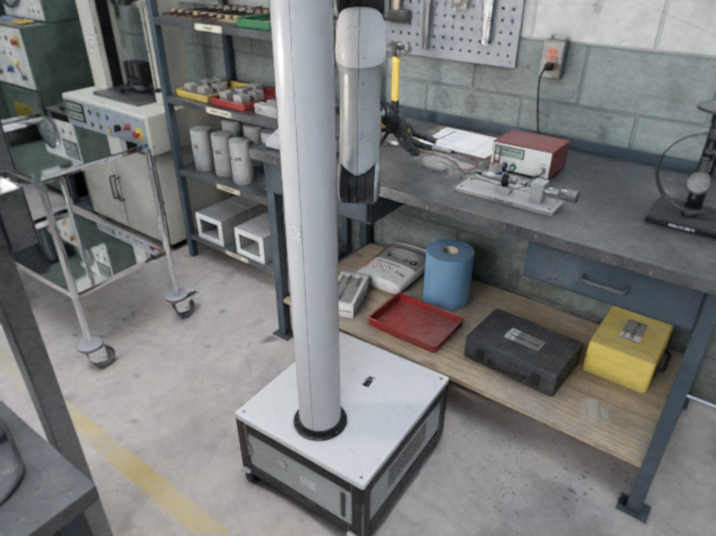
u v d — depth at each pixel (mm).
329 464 1527
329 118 1168
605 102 1916
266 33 2120
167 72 2612
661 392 1904
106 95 2988
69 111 3112
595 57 1877
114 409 2117
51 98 3421
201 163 2794
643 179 1796
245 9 2524
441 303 2295
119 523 1713
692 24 1681
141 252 2429
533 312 2299
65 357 2374
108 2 2997
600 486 1822
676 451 1943
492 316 2114
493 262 2456
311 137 1163
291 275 1367
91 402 2149
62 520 892
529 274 1598
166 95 2645
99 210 3415
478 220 1590
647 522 1712
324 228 1281
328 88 1136
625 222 1536
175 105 2870
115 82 3159
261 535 1678
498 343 1977
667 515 1732
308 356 1464
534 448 1955
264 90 2665
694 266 1337
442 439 1991
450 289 2253
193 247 3070
